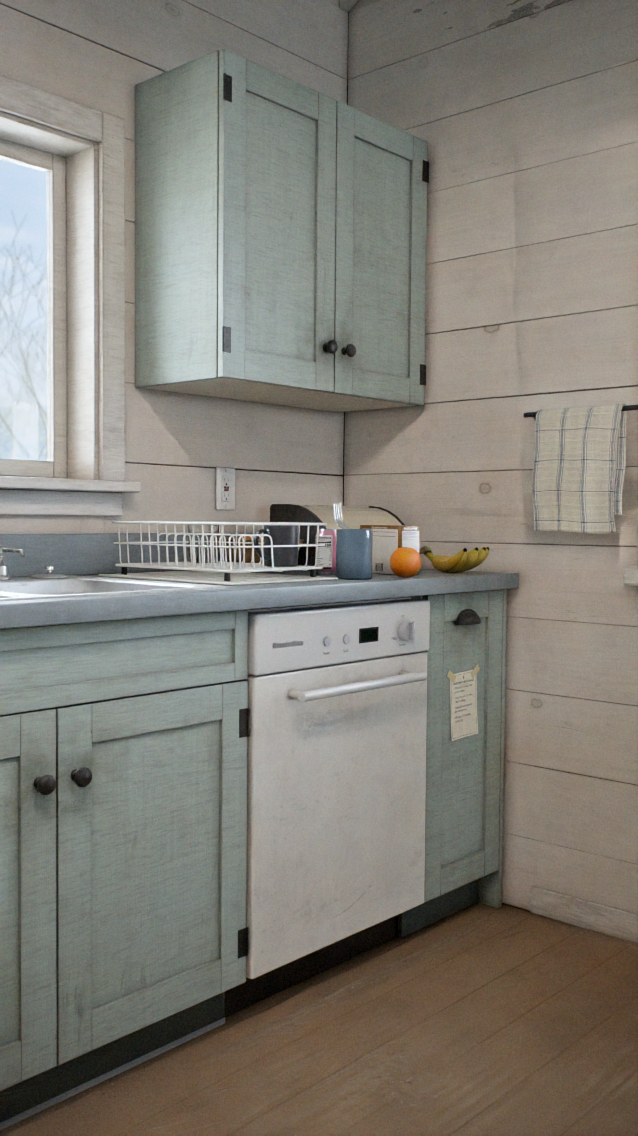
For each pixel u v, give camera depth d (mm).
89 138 2514
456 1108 1905
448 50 2964
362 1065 2052
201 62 2455
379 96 3130
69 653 1829
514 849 2893
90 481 2491
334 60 3162
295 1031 2185
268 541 2403
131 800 1941
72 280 2609
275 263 2564
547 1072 2032
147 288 2608
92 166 2543
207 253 2460
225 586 2119
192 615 2025
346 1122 1858
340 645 2329
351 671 2369
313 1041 2144
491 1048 2122
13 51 2371
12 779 1755
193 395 2800
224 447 2890
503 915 2837
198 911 2075
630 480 2638
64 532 2515
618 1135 1827
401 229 2924
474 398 2938
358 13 3174
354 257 2781
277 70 2987
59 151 2570
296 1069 2035
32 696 1768
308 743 2271
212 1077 2003
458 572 2836
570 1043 2146
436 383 3022
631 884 2668
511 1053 2103
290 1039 2152
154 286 2590
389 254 2889
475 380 2934
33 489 2411
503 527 2886
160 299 2576
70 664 1831
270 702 2180
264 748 2171
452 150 2965
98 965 1900
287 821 2231
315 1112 1888
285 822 2227
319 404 3012
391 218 2890
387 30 3104
